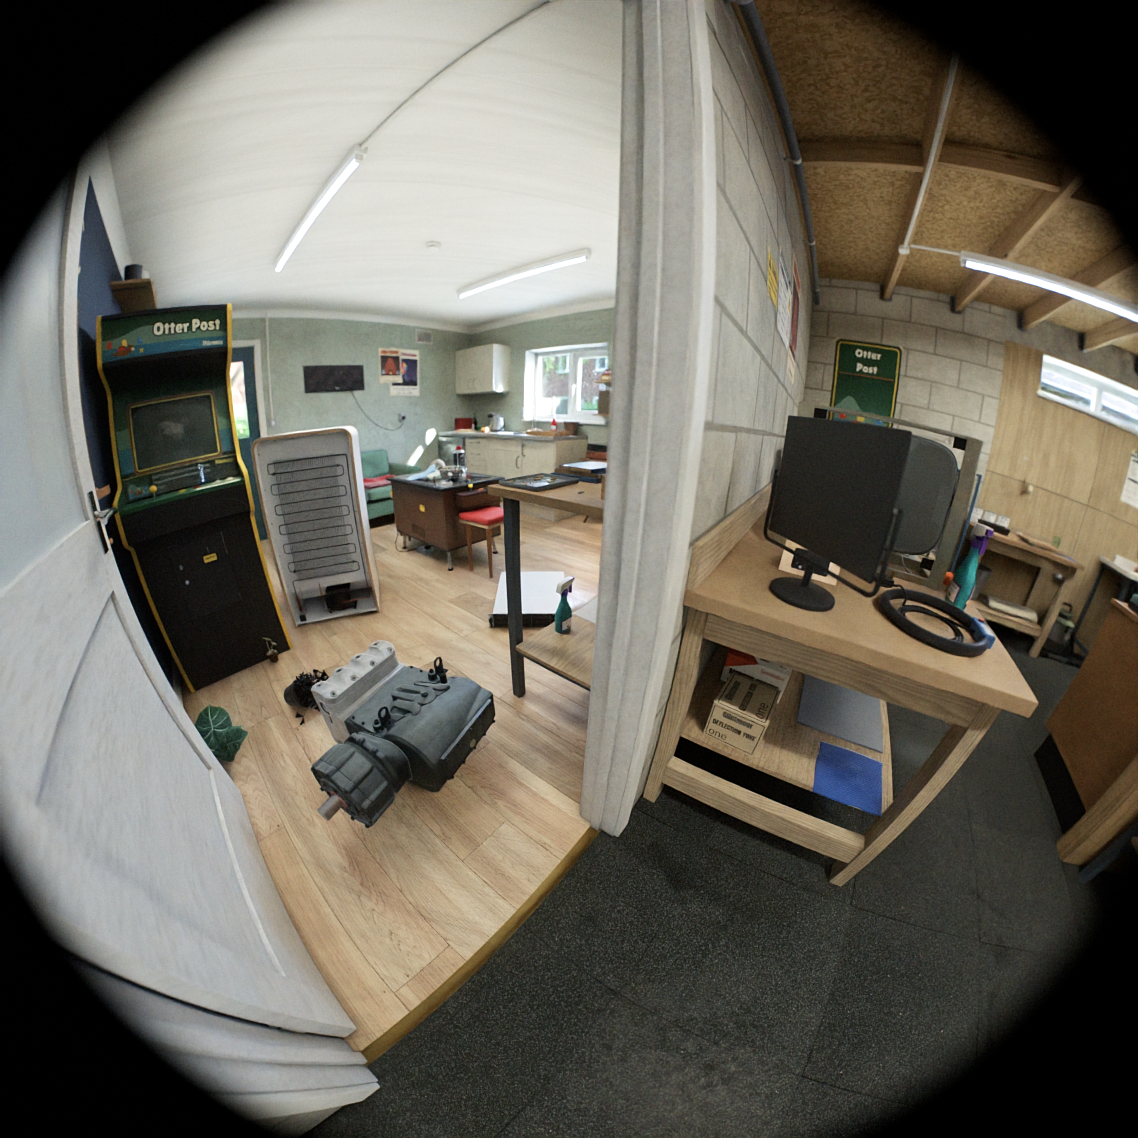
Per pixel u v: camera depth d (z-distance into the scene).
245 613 1.409
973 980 0.289
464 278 2.607
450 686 1.154
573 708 1.462
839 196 1.100
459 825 0.947
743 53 0.366
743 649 0.735
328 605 1.966
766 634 0.694
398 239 1.755
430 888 0.750
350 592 2.231
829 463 0.614
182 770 0.528
